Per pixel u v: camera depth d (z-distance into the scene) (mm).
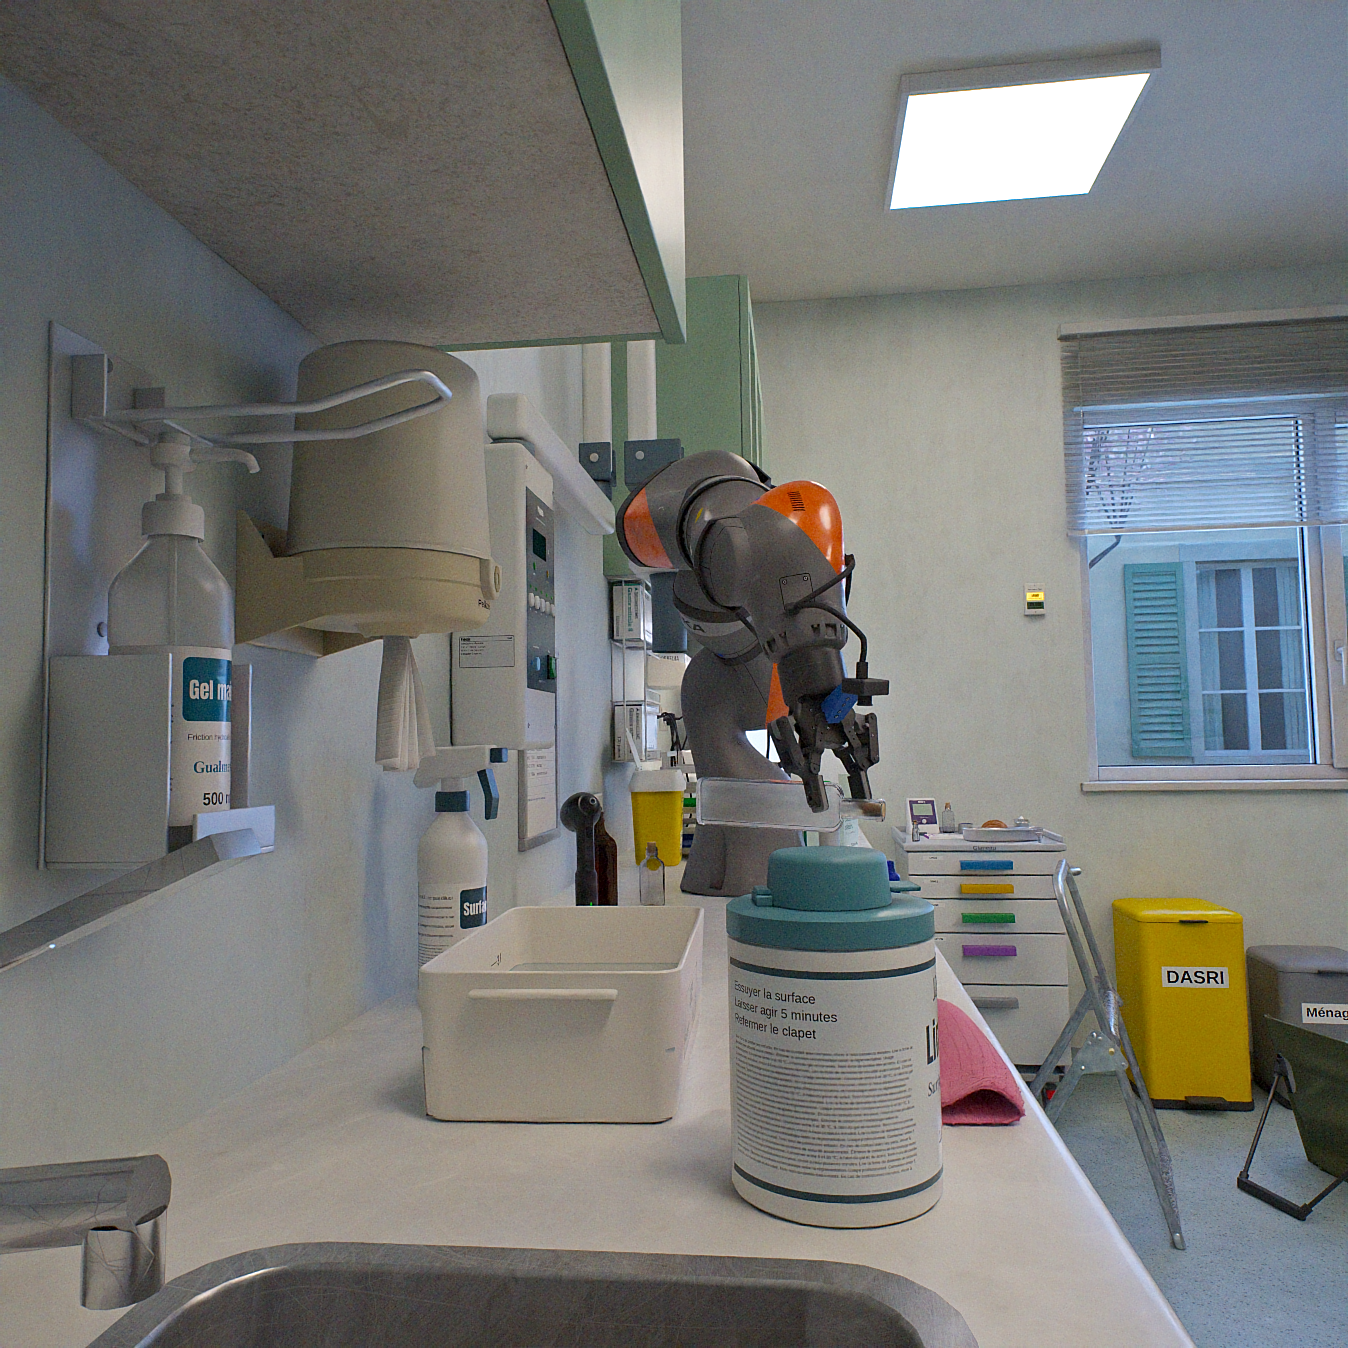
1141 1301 492
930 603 3825
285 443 910
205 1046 770
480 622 878
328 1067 868
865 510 3874
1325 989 3292
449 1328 522
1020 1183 621
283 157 681
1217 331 3743
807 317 3946
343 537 806
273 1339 523
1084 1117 3246
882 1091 570
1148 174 3126
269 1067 860
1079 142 2875
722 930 1466
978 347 3864
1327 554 3728
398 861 1138
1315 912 3609
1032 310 3850
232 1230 579
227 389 821
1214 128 2901
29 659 605
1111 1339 461
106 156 679
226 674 654
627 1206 597
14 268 602
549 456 1508
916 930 590
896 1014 577
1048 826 3728
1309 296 3740
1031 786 3743
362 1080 832
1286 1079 2895
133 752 606
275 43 573
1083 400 3768
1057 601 3773
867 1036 571
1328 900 3606
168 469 659
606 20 593
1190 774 3755
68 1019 630
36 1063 604
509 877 1560
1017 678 3772
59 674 615
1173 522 3721
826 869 601
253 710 846
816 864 603
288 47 576
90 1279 334
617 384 2382
